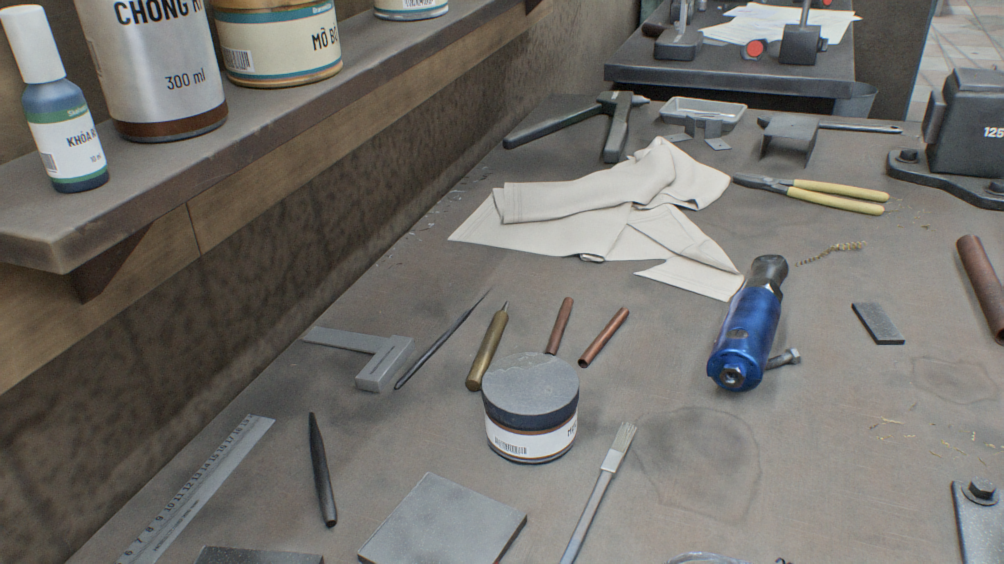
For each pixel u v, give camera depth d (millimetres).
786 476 526
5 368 412
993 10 5297
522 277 770
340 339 680
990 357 631
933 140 905
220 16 470
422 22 635
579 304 723
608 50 1712
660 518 499
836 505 503
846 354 642
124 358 533
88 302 456
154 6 372
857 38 3230
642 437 565
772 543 479
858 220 849
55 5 404
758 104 1255
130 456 553
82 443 511
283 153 609
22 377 423
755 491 516
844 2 1626
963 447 544
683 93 1286
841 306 704
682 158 953
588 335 679
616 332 681
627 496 516
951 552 468
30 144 404
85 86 430
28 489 477
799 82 1186
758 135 1084
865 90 3246
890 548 472
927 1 3069
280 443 573
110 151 399
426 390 621
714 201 904
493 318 688
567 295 737
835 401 591
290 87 488
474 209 910
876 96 3318
